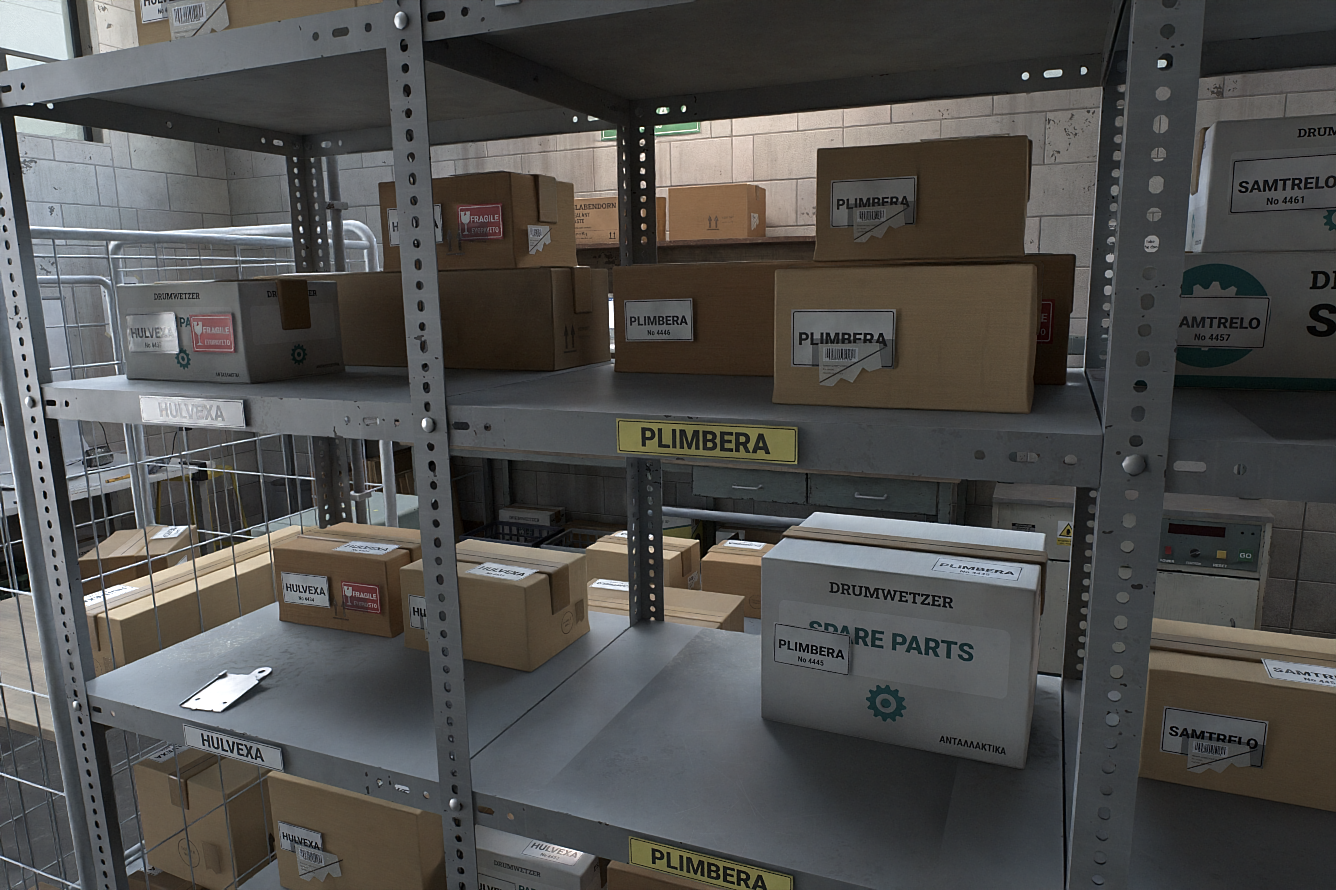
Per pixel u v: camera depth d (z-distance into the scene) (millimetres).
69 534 1148
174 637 1436
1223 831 821
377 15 790
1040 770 930
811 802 882
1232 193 821
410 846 1299
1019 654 912
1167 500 3136
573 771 945
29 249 1082
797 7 820
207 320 1055
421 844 1294
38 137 4171
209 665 1226
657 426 751
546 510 4461
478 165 4485
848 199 953
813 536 1081
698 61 1018
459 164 4527
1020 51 993
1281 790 861
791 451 709
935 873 772
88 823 1192
